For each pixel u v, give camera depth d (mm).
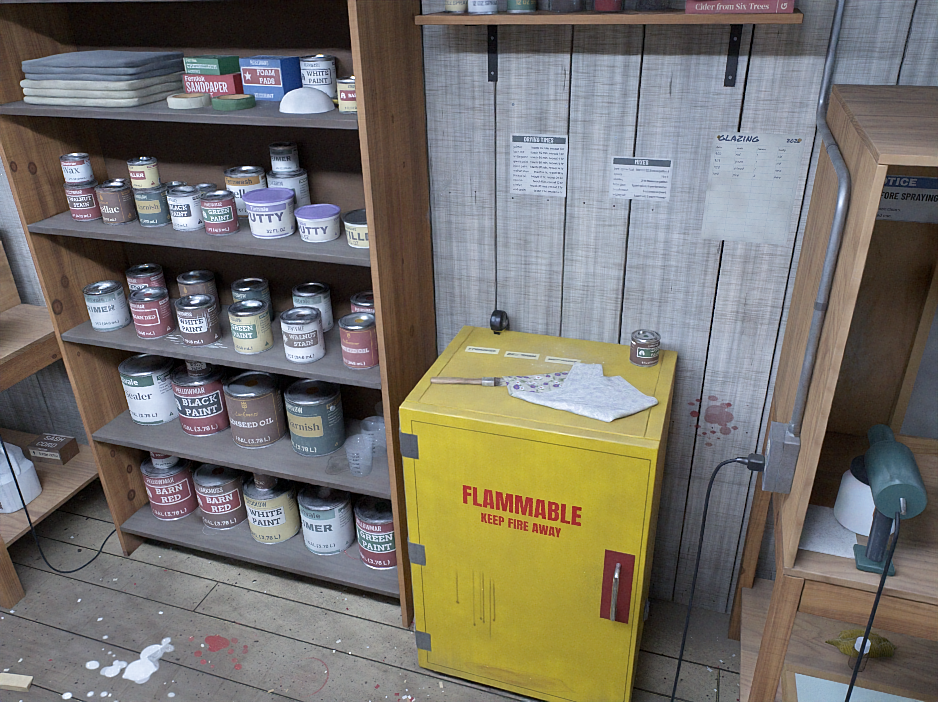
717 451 2112
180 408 2357
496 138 1914
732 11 1456
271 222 1907
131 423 2465
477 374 1881
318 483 2172
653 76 1729
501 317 2052
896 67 1570
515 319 2130
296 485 2691
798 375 1499
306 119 1665
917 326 1541
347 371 1994
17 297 2656
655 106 1756
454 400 1769
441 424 1730
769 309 1884
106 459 2488
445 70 1877
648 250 1916
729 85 1683
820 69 1616
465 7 1705
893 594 1293
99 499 2949
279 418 2331
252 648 2278
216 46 2021
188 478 2591
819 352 1274
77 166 2044
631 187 1857
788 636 1406
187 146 2194
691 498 2209
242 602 2447
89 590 2510
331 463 2238
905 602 1297
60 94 1898
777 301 1869
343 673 2190
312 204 1951
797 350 1567
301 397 2224
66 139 2174
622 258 1948
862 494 1376
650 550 1951
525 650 1980
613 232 1925
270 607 2425
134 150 2261
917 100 1373
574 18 1543
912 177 1439
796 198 1748
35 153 2082
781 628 1403
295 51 1955
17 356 2347
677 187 1823
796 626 2032
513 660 2012
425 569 1964
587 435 1624
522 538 1807
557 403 1717
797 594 1357
